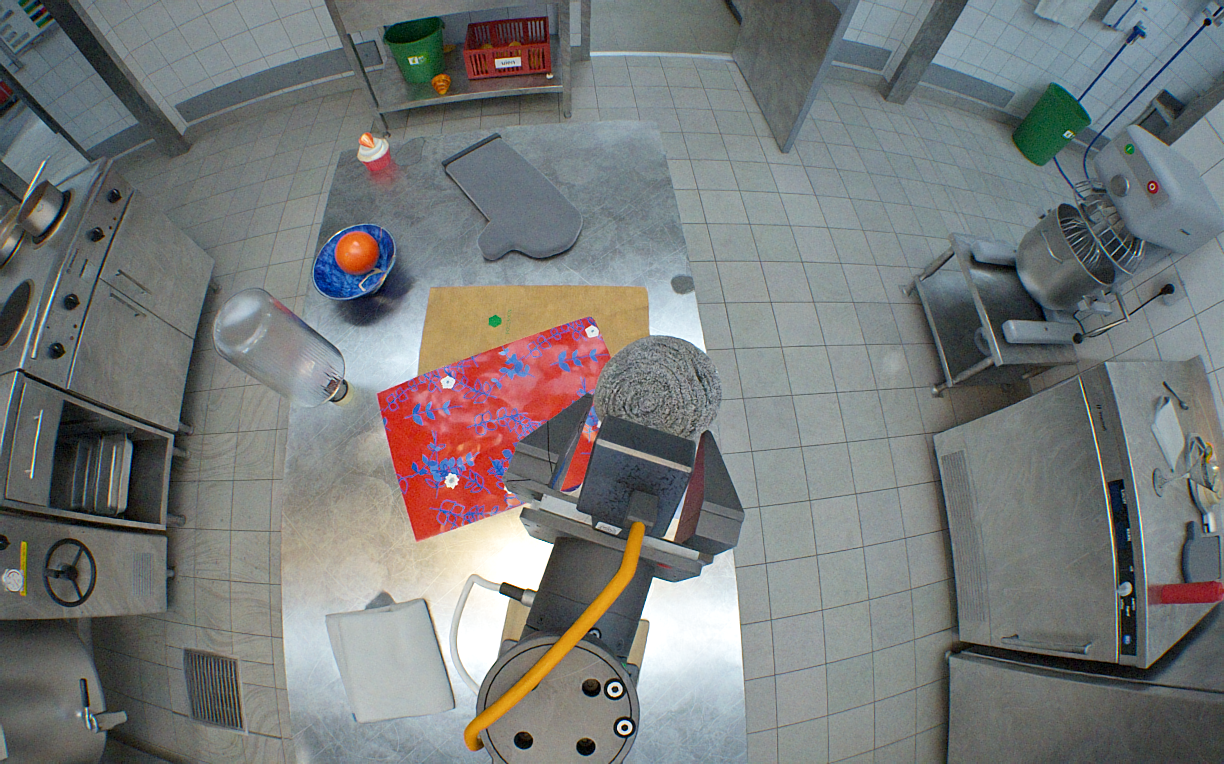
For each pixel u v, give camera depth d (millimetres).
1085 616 766
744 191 1931
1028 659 961
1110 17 1084
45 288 809
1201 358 697
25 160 2405
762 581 1469
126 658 1306
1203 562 559
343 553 633
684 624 610
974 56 1835
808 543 1503
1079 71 1606
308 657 586
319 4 1604
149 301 1283
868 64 2085
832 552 1495
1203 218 516
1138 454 673
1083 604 781
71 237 891
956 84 2071
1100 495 768
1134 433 689
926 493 1548
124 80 1444
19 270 839
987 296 1329
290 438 681
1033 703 827
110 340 1102
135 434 1327
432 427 682
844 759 1273
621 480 191
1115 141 641
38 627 783
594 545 242
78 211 893
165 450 1394
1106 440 754
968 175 2064
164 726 1237
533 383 702
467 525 648
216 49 1636
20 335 766
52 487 1247
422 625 585
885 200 1955
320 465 670
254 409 1629
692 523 259
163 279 1350
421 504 654
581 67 2193
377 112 1864
